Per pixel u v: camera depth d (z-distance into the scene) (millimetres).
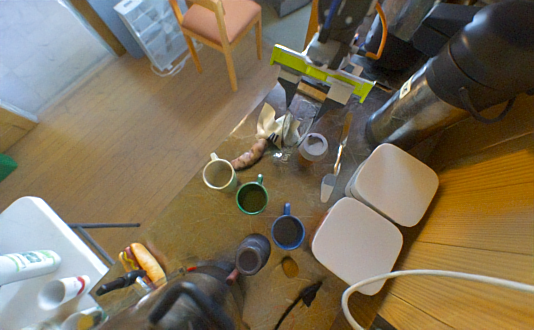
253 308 497
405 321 346
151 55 1615
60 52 1861
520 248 270
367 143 621
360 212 460
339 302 500
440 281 338
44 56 1848
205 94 1726
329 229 450
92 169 1537
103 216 1437
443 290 324
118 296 505
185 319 236
